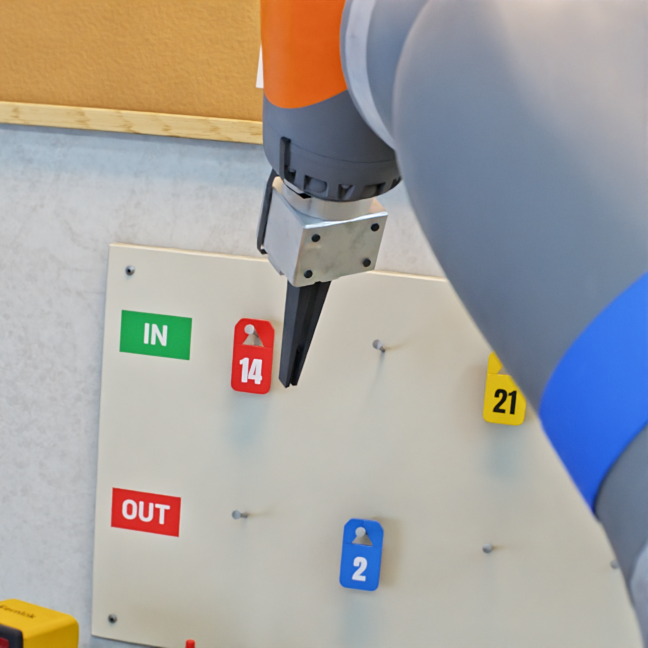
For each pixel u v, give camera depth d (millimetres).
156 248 1233
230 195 1226
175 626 1284
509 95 475
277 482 1245
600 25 482
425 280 1194
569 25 482
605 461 449
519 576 1219
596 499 466
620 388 440
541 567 1214
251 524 1255
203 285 1229
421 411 1212
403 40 679
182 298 1234
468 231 488
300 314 1065
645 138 456
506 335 485
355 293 1207
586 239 452
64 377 1279
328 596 1253
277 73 919
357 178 949
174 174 1232
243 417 1241
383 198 1203
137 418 1259
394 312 1203
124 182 1241
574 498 1200
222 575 1267
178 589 1277
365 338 1211
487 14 492
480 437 1207
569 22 483
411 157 516
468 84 488
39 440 1293
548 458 1199
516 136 471
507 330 483
